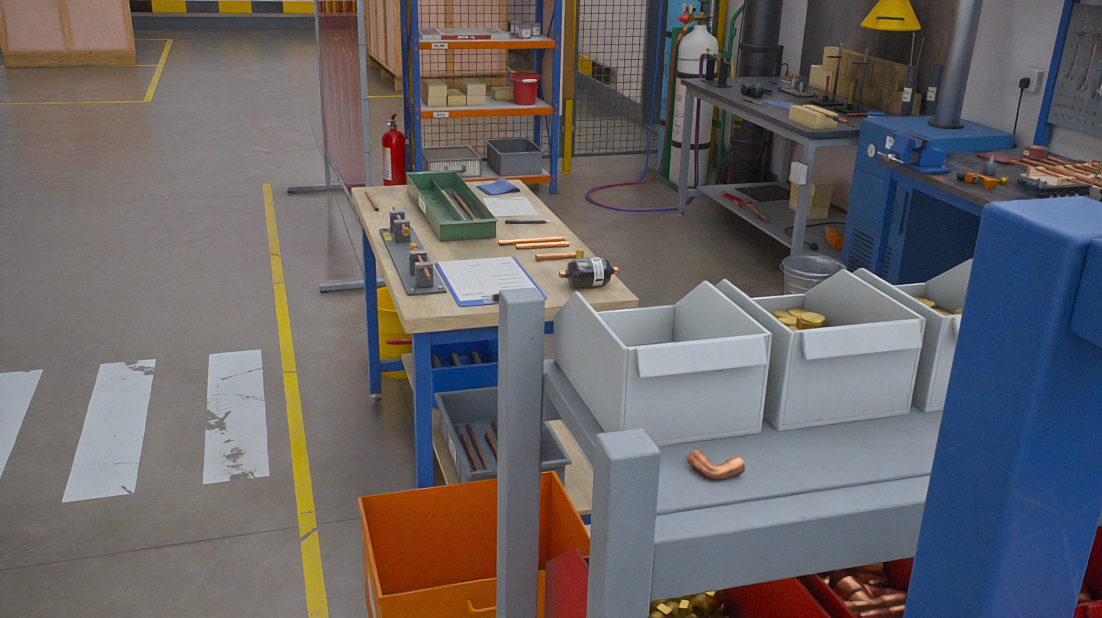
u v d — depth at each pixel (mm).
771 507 611
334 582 2732
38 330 4220
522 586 845
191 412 3595
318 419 3571
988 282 326
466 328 2448
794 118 4699
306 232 5527
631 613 584
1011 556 335
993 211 322
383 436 3470
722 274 5082
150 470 3233
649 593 583
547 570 867
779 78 5862
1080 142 4019
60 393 3706
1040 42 4176
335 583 2728
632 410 654
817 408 697
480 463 2999
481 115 6071
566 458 2816
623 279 4976
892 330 684
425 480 2605
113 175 6493
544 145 7639
